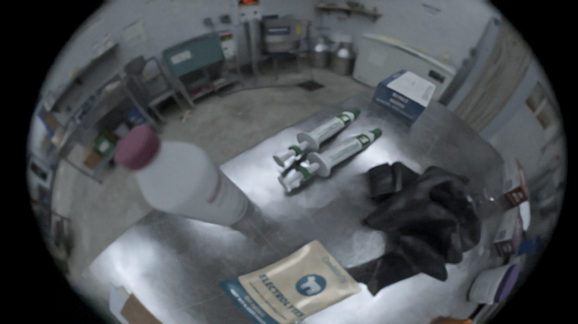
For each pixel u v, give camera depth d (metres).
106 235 0.755
